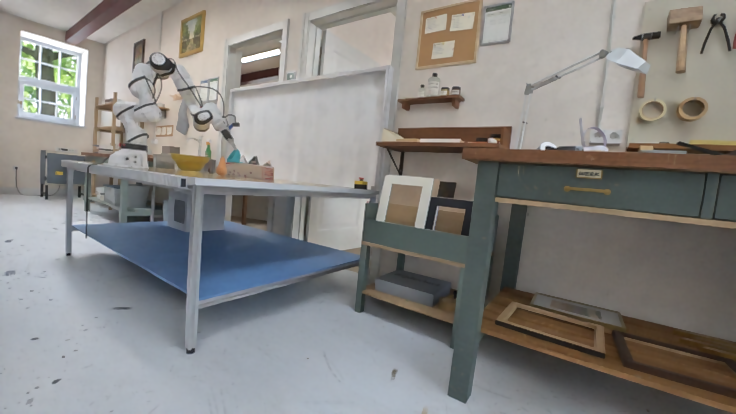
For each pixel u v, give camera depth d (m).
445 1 2.019
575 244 1.635
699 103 1.332
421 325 1.731
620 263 1.526
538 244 1.735
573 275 1.641
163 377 1.081
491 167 1.050
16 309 1.408
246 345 1.349
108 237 2.029
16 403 0.876
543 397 1.182
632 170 0.842
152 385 1.034
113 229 2.276
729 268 1.304
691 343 1.148
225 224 2.985
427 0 2.090
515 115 1.794
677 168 0.749
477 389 1.200
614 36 1.525
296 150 2.729
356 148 2.350
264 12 3.059
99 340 1.253
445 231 1.636
